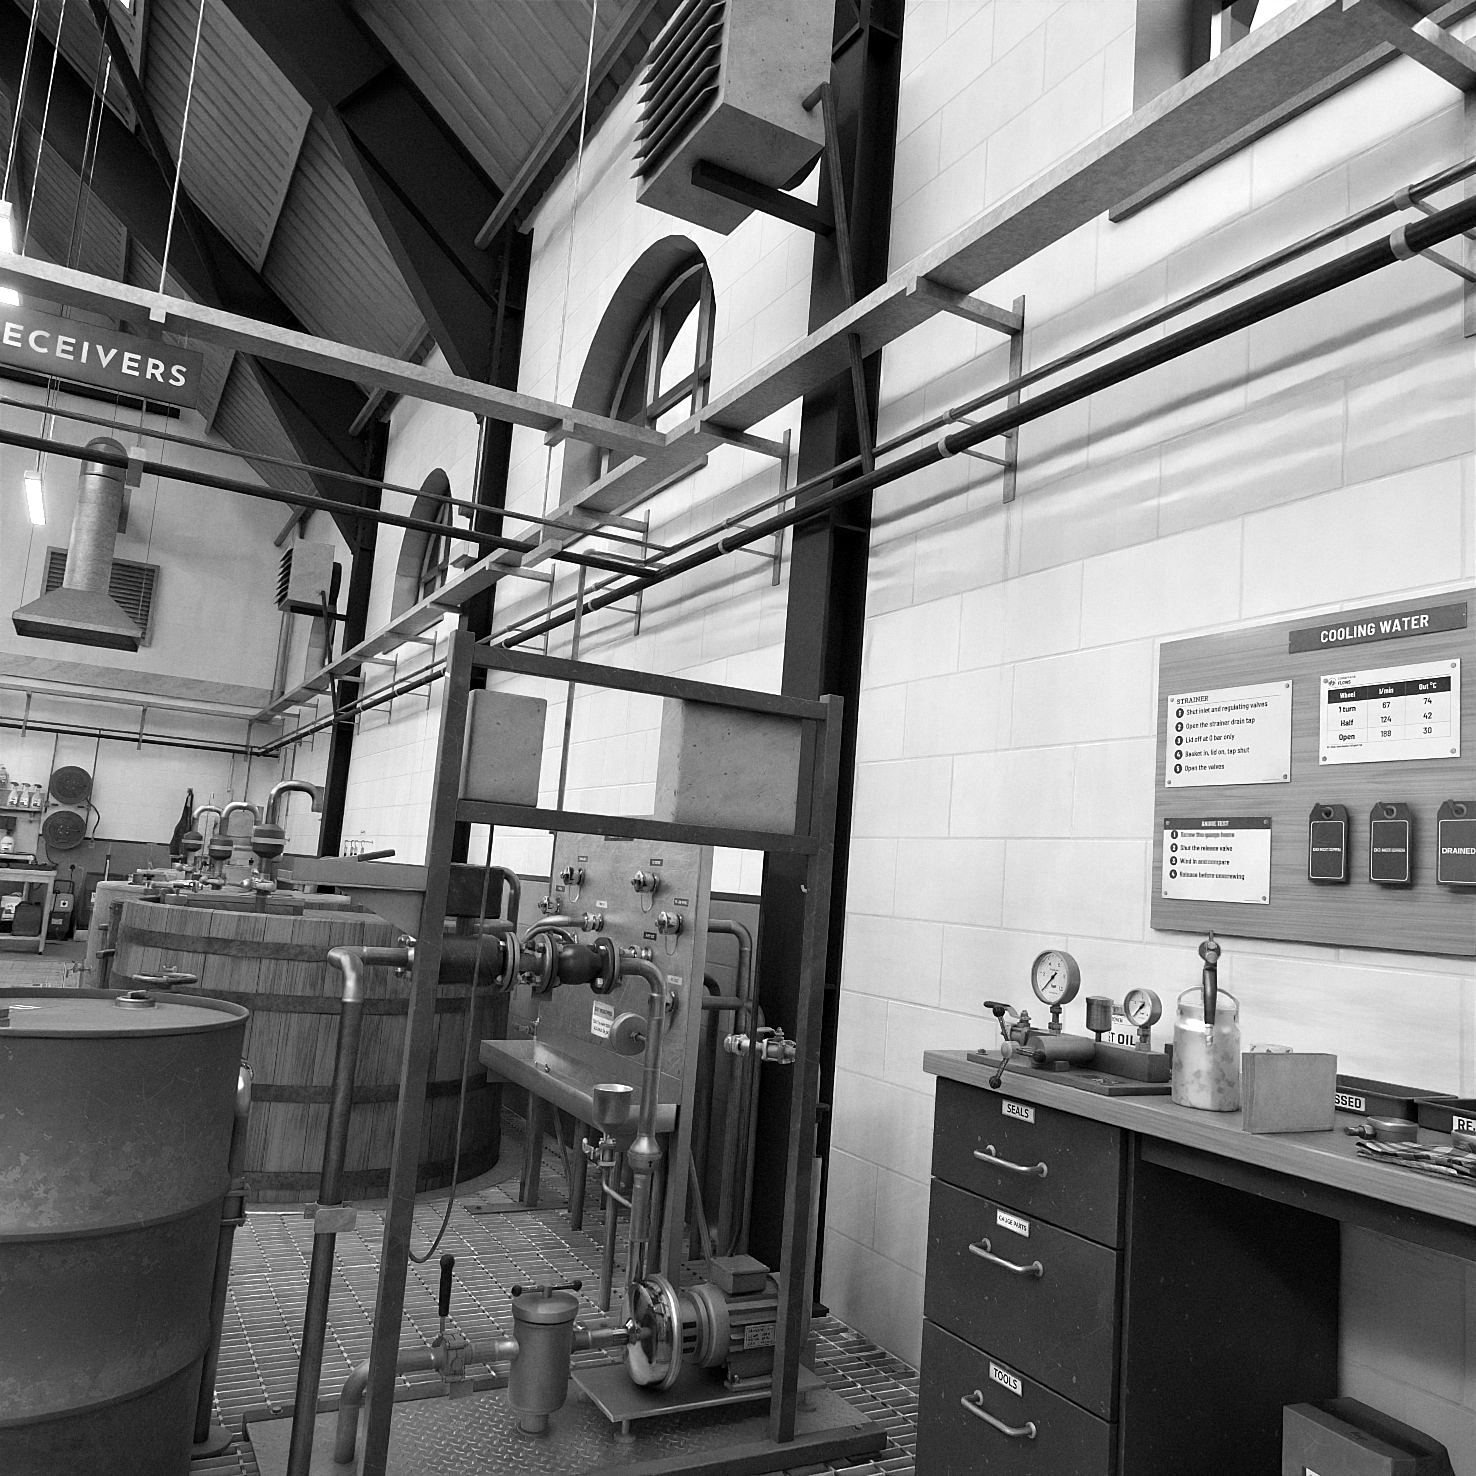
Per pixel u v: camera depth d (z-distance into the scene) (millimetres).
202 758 14546
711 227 3951
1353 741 2165
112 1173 1862
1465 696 2000
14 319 3410
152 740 14088
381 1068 4177
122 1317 1870
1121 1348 1814
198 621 14635
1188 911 2438
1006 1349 1995
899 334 3322
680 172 3658
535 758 2331
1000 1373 1998
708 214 3875
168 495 14572
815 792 2634
